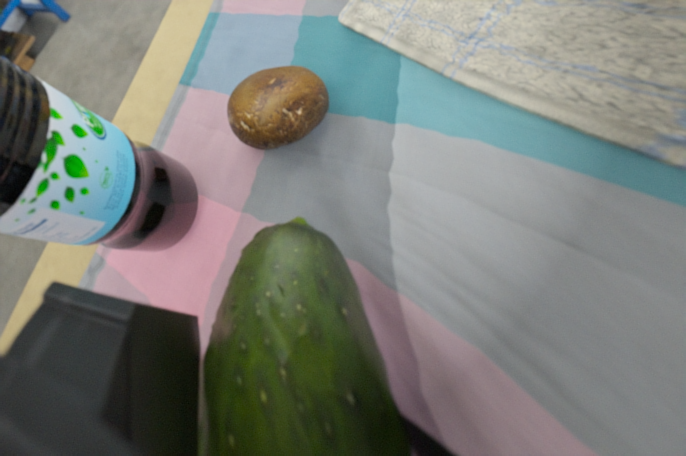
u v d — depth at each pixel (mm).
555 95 111
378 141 133
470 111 119
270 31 221
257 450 78
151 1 1818
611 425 87
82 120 115
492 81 119
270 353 82
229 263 135
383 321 101
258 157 168
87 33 1989
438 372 94
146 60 278
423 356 96
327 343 80
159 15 1695
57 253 192
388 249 108
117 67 1617
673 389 87
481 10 137
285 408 77
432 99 129
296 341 81
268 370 81
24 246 1157
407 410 94
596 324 91
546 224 99
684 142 100
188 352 88
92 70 1718
